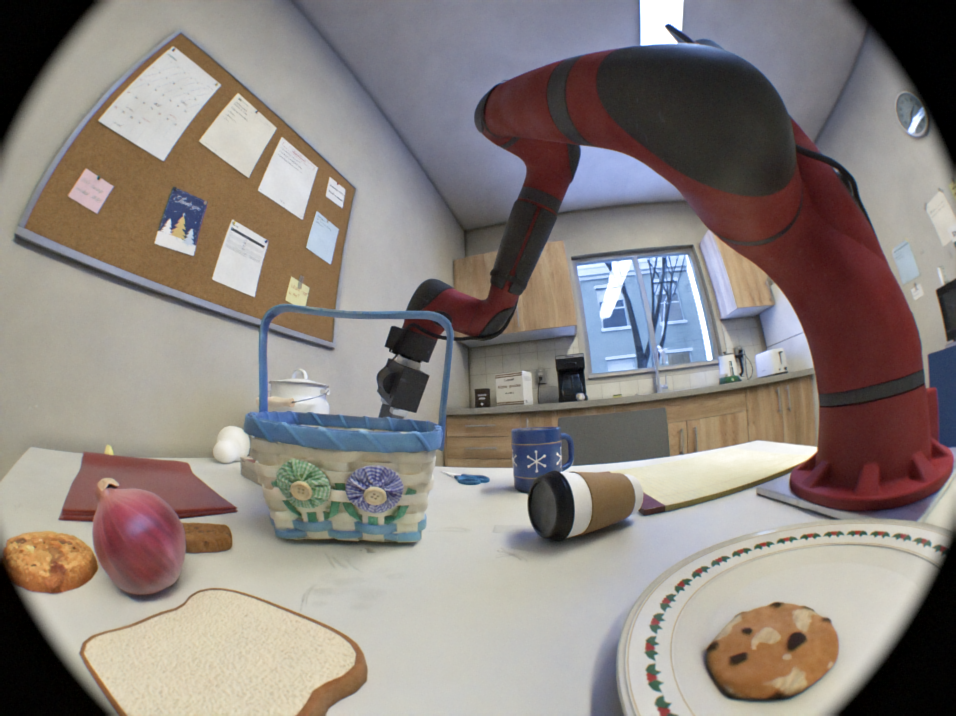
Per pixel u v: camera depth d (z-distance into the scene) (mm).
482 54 1091
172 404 458
